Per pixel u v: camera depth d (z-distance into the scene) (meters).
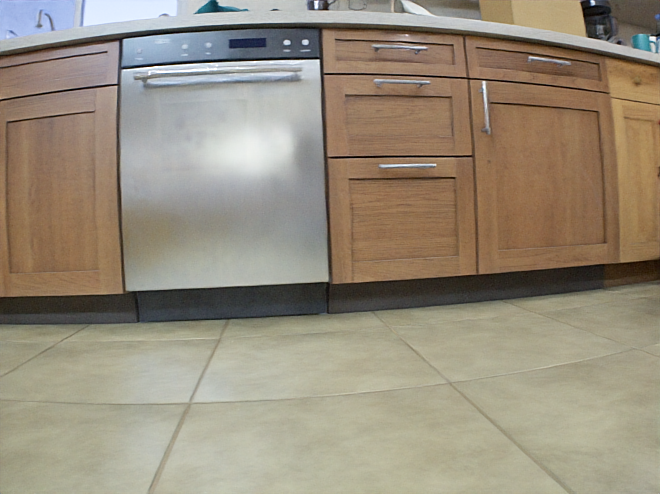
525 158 1.413
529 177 1.417
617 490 0.389
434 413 0.661
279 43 1.283
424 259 1.376
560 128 1.425
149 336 1.201
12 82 1.200
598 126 1.446
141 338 1.178
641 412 0.554
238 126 1.285
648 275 1.612
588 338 0.964
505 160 1.404
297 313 1.434
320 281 1.335
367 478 0.491
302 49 1.292
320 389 0.792
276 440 0.598
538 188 1.423
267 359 0.983
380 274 1.362
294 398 0.758
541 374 0.777
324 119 1.340
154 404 0.728
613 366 0.761
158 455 0.546
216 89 1.272
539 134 1.416
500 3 1.499
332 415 0.678
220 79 1.272
